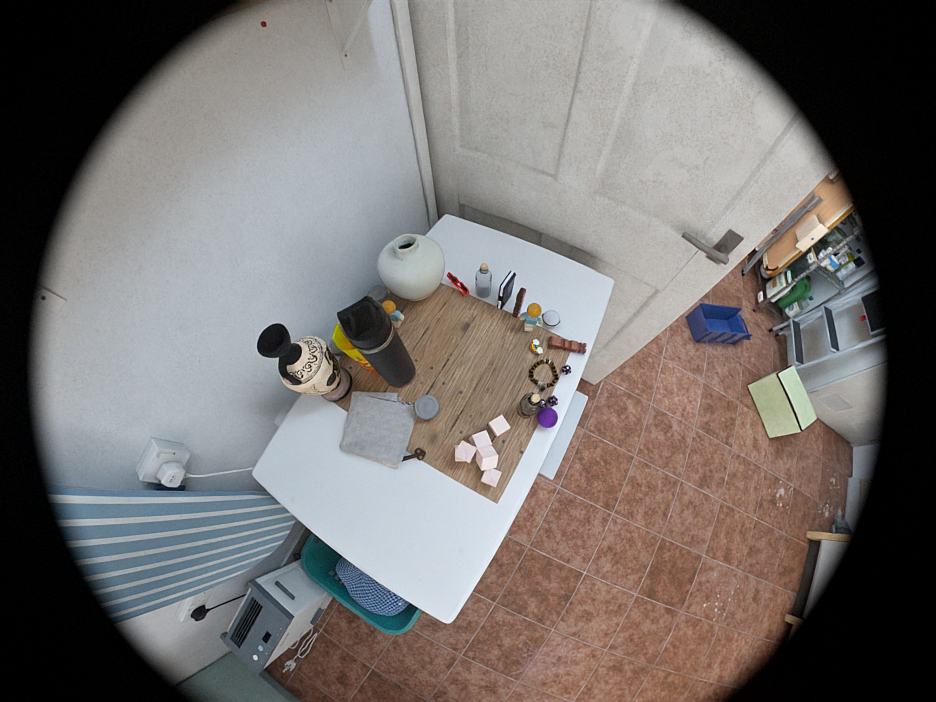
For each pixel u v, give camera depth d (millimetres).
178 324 371
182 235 315
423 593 434
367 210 676
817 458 1107
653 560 1061
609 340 1065
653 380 1416
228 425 565
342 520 491
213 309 427
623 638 924
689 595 960
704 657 804
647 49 278
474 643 981
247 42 221
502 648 964
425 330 640
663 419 1329
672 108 337
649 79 319
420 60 481
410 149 678
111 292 248
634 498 1192
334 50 334
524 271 693
